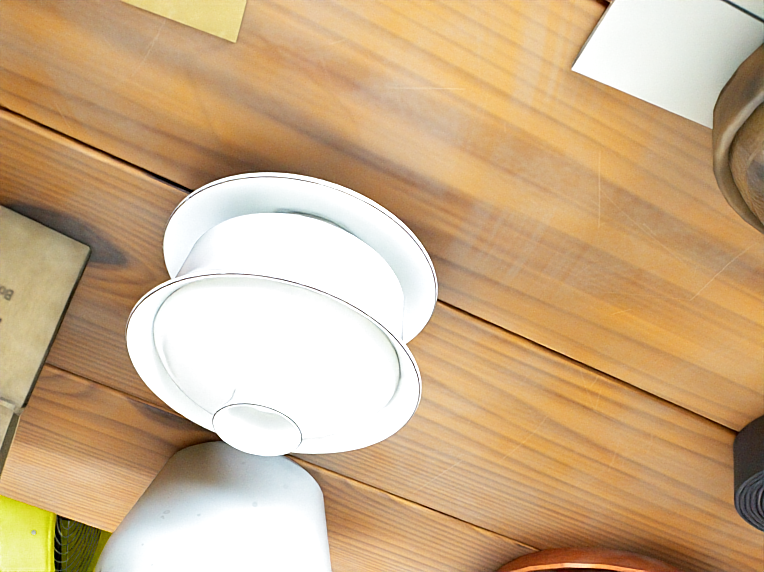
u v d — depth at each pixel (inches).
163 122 15.10
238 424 15.05
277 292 14.08
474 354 18.26
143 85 14.63
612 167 14.70
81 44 14.22
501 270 16.57
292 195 15.16
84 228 17.04
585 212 15.41
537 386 18.73
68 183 16.29
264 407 14.27
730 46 12.68
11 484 23.95
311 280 13.97
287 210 15.82
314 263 14.34
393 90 14.16
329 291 13.78
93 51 14.29
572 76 13.63
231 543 19.33
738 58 12.78
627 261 16.07
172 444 21.77
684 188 14.83
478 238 16.09
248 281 14.10
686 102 13.54
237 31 13.72
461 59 13.65
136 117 15.09
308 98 14.44
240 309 14.15
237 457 20.86
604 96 13.81
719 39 12.65
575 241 15.89
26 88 14.94
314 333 14.27
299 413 15.23
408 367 14.85
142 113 15.02
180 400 16.28
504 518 22.37
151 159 15.69
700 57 12.88
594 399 18.81
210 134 15.16
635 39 12.91
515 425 19.73
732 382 17.97
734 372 17.76
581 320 17.24
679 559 22.77
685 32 12.69
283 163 15.42
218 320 14.28
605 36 12.98
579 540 22.69
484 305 17.25
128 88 14.71
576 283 16.58
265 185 14.88
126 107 14.97
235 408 14.93
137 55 14.25
